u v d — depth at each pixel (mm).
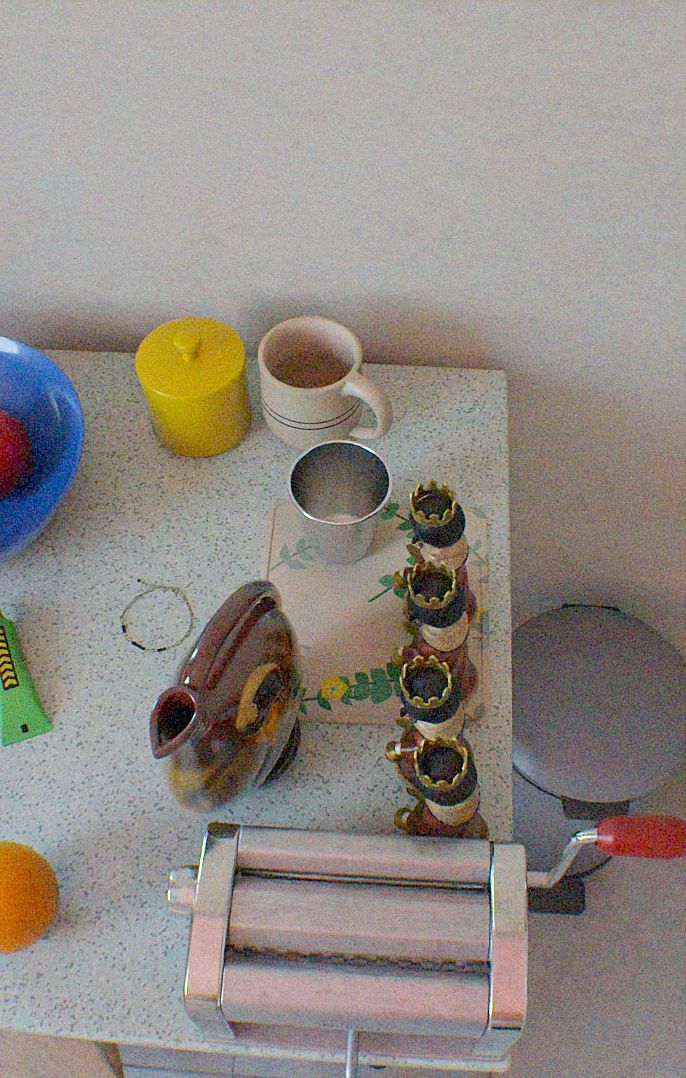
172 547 896
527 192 843
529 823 1302
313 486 867
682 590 1343
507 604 865
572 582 1344
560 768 1178
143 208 885
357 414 919
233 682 666
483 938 606
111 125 816
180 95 789
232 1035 664
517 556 1301
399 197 858
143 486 930
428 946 608
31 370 927
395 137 809
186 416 895
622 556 1285
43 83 786
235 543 898
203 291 962
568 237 879
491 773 787
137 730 807
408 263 917
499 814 770
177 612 862
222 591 873
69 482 840
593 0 700
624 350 987
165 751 606
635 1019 1370
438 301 953
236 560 889
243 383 910
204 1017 604
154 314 991
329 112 794
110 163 847
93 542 899
